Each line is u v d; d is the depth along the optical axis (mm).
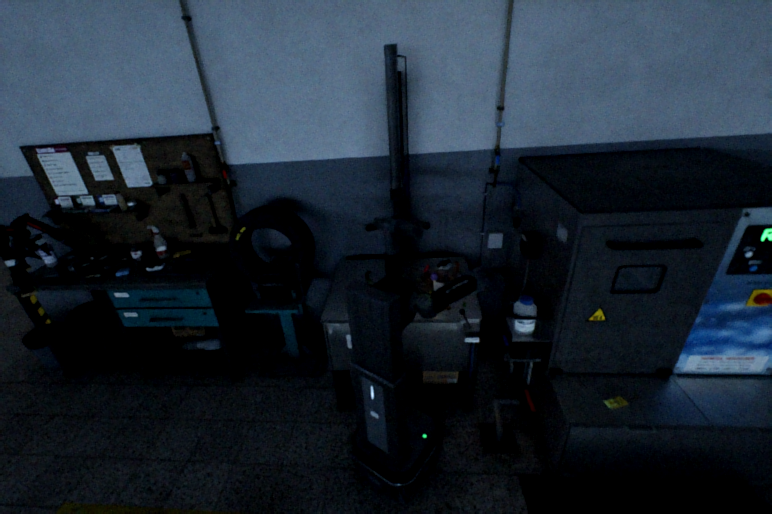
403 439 1790
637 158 2143
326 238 2818
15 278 2350
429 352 2165
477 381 2604
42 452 2358
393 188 2049
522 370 2421
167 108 2453
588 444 1772
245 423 2437
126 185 2721
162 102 2437
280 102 2370
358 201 2649
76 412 2632
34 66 2399
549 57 2119
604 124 2262
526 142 2353
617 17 2001
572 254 1632
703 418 1668
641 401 1773
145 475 2164
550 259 1888
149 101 2441
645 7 1970
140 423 2502
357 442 1976
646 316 1747
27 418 2617
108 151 2605
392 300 1406
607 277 1667
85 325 2928
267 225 2342
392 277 1548
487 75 2191
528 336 1950
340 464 2133
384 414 1702
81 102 2485
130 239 2949
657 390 1822
